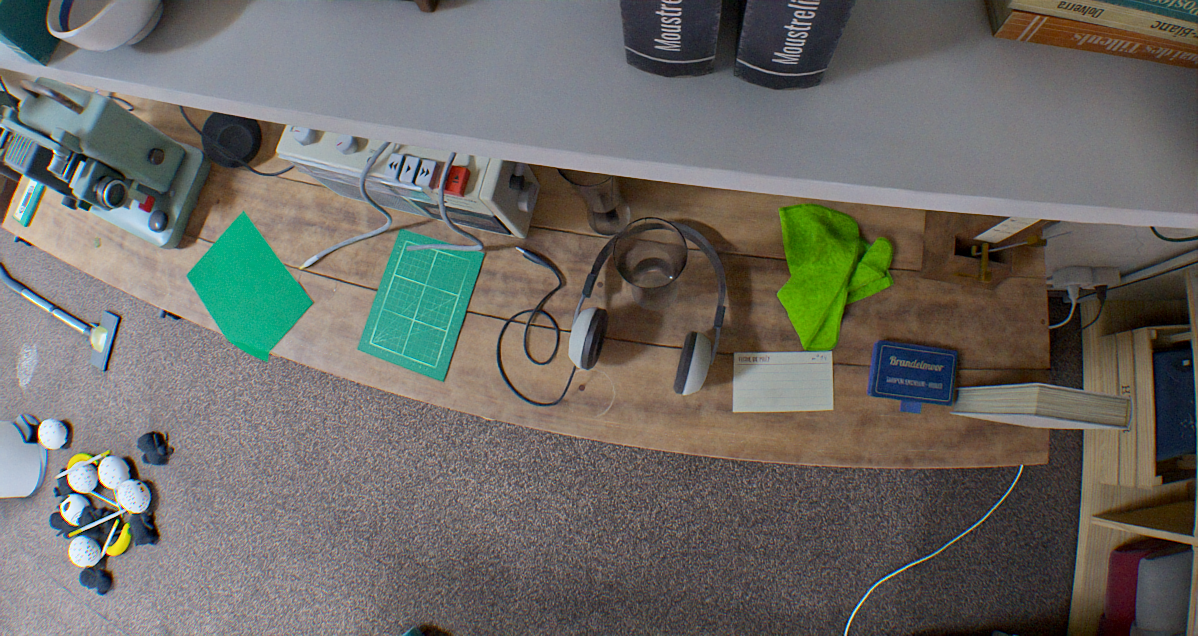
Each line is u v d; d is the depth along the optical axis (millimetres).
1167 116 206
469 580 1061
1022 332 654
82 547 922
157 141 705
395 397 1277
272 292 712
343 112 222
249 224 761
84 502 1021
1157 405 975
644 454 1211
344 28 242
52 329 1307
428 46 235
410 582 1051
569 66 228
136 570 977
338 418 1245
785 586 1041
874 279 693
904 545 1064
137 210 725
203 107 243
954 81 219
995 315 669
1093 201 191
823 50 195
